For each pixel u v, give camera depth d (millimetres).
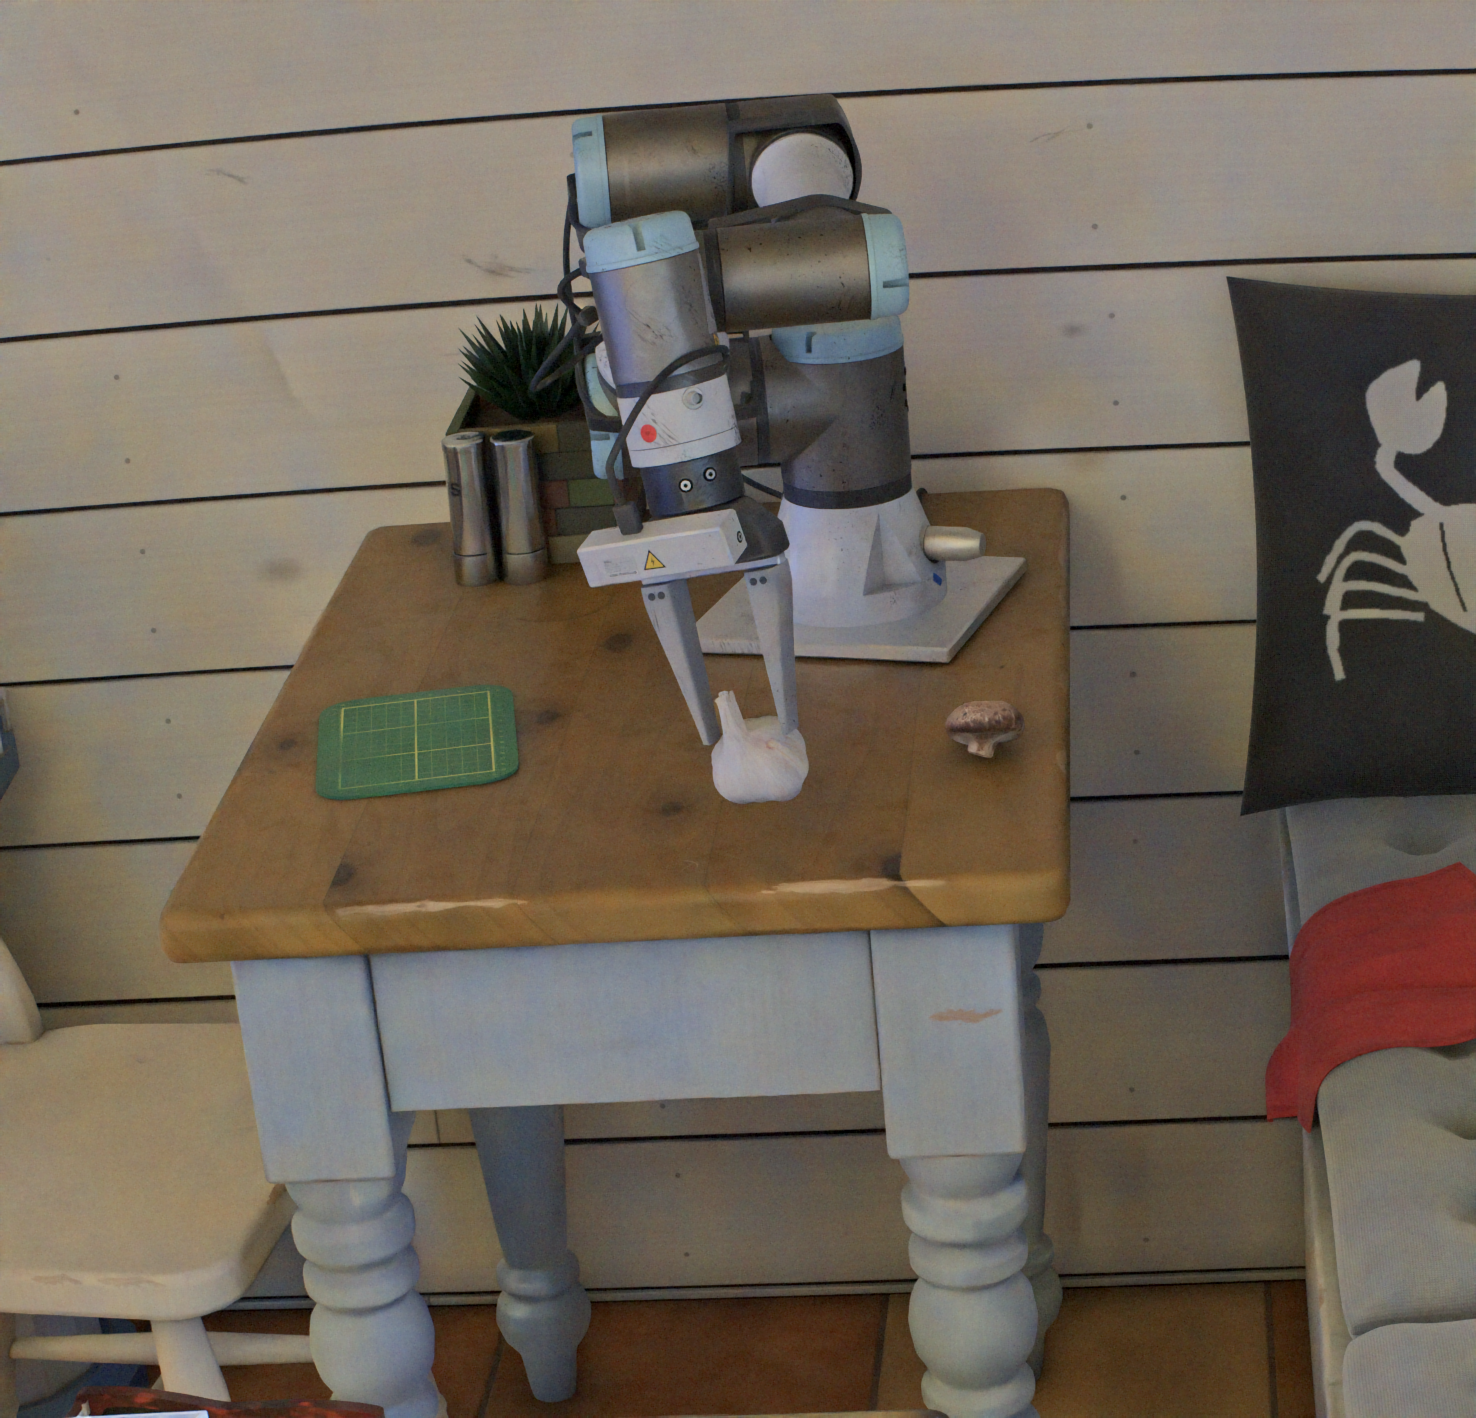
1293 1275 3234
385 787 2340
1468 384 2743
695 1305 3248
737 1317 3226
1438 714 2792
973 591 2588
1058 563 2676
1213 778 3025
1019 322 2855
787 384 2476
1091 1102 3162
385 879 2212
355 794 2332
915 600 2545
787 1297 3261
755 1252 3236
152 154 2800
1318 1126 2507
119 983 3131
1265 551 2823
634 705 2455
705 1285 3259
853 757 2348
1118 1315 3197
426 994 2250
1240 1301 3208
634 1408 3097
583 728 2422
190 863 2258
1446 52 2748
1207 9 2738
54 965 3125
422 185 2811
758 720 2125
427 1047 2267
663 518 2073
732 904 2176
